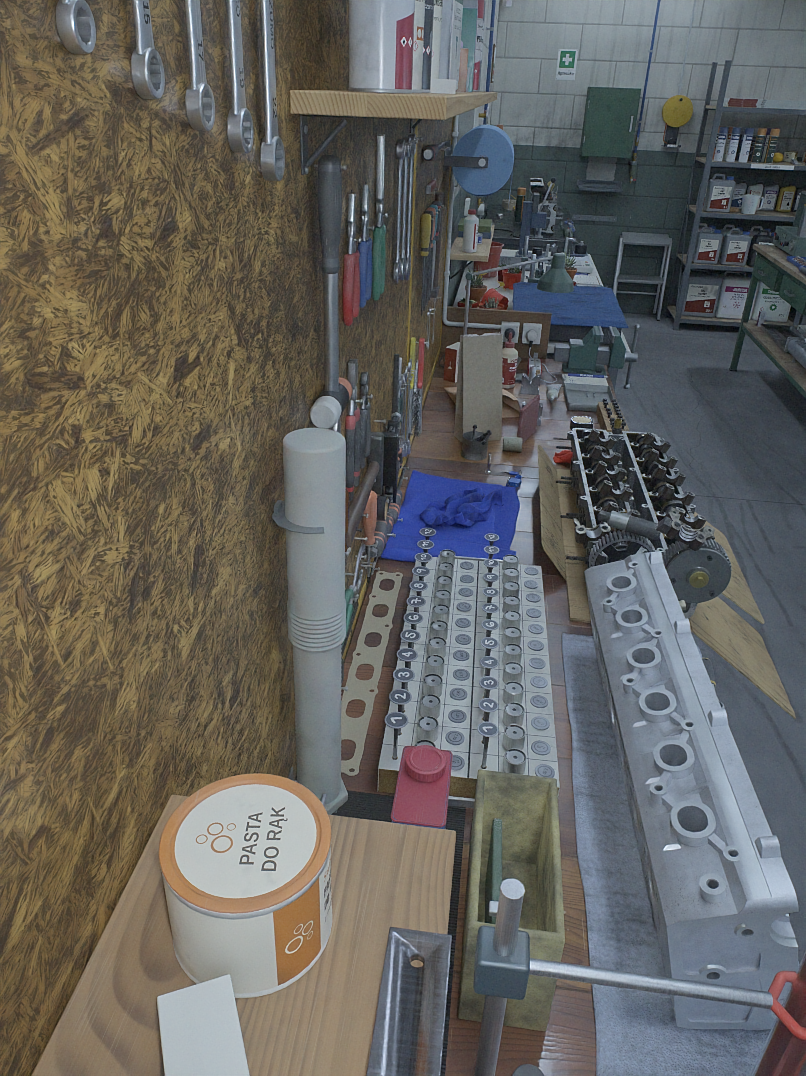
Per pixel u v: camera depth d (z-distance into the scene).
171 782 0.620
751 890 0.766
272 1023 0.467
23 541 0.389
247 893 0.452
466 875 1.029
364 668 1.387
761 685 1.562
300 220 0.849
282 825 0.494
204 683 0.676
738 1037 0.859
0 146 0.344
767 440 4.758
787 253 5.284
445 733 1.191
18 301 0.367
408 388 1.971
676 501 1.663
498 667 1.331
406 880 0.555
